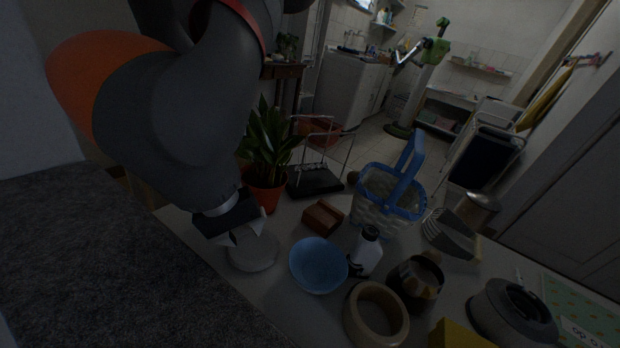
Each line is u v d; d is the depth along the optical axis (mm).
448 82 3877
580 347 404
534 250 1745
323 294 390
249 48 246
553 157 1497
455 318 408
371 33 3676
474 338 329
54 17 1002
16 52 322
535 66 2886
